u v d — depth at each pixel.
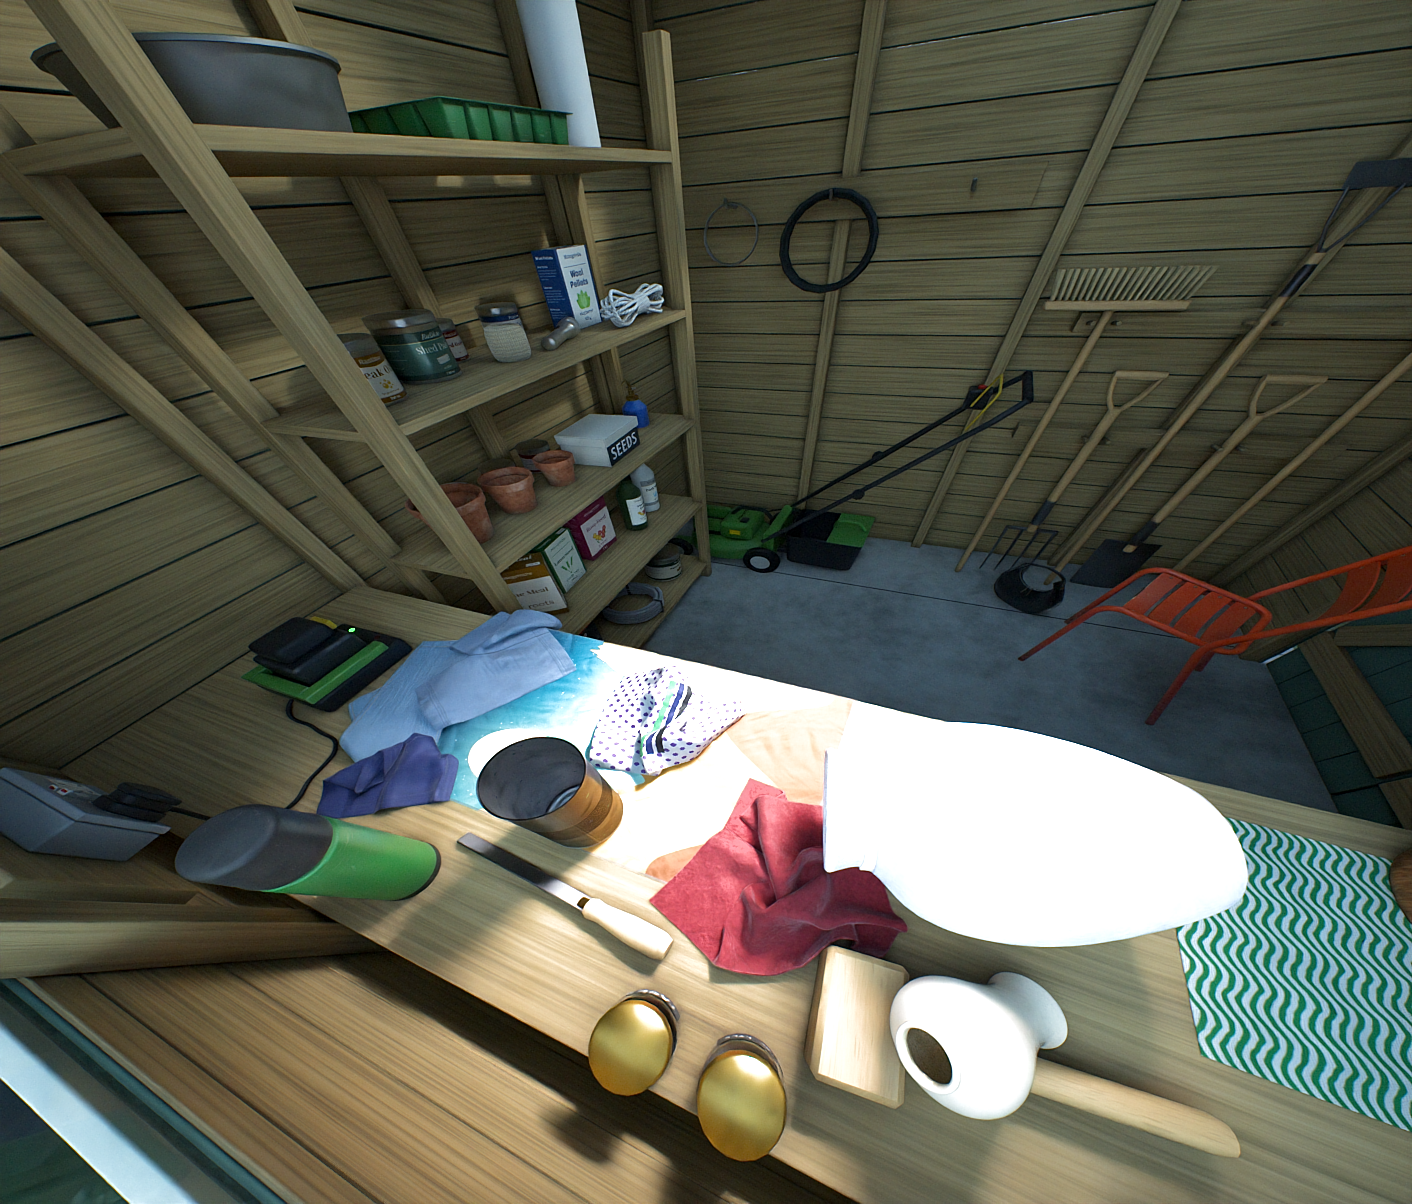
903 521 2.265
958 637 1.852
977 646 1.811
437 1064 0.411
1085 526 1.939
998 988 0.401
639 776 0.633
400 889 0.506
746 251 1.570
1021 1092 0.315
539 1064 0.488
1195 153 1.114
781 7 1.137
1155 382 1.418
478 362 0.958
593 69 1.160
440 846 0.580
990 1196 0.356
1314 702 1.443
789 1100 0.400
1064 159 1.187
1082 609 1.788
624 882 0.536
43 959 0.318
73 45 0.376
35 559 0.647
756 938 0.471
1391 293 1.191
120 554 0.718
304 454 0.813
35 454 0.618
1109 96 1.088
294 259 0.782
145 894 0.429
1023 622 1.892
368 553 1.066
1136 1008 0.430
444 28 0.859
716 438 2.225
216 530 0.811
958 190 1.254
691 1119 0.500
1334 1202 0.344
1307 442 1.429
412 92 0.849
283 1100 0.299
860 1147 0.378
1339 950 0.451
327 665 0.735
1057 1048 0.413
